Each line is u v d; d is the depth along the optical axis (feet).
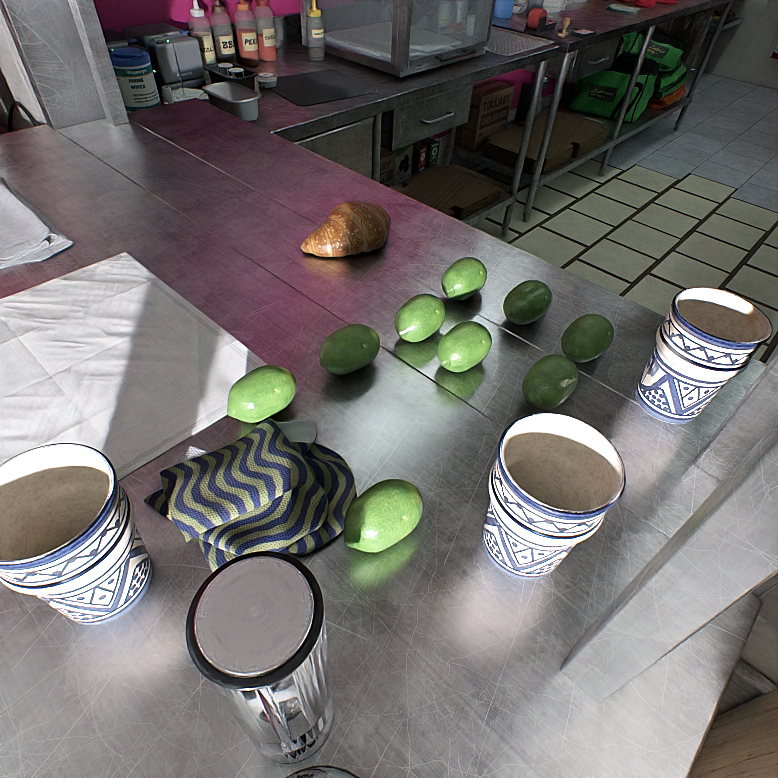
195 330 1.875
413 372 1.778
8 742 1.006
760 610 1.311
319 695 0.801
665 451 1.586
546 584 1.276
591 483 1.178
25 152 2.854
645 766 1.026
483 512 1.409
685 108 13.319
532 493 1.334
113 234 2.307
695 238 9.701
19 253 2.131
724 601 0.710
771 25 16.147
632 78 10.074
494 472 1.143
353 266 2.215
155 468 1.460
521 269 2.258
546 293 1.913
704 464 1.523
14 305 1.926
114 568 1.053
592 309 2.078
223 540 1.249
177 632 1.160
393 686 1.104
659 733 1.066
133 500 1.386
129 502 1.081
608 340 1.779
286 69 6.027
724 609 0.718
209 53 5.600
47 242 2.192
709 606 0.733
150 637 1.150
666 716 1.088
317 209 2.552
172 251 2.233
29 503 1.078
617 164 11.960
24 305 1.930
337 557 1.300
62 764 0.986
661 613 0.811
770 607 1.285
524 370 1.810
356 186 2.746
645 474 1.522
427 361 1.820
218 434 1.554
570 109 12.017
